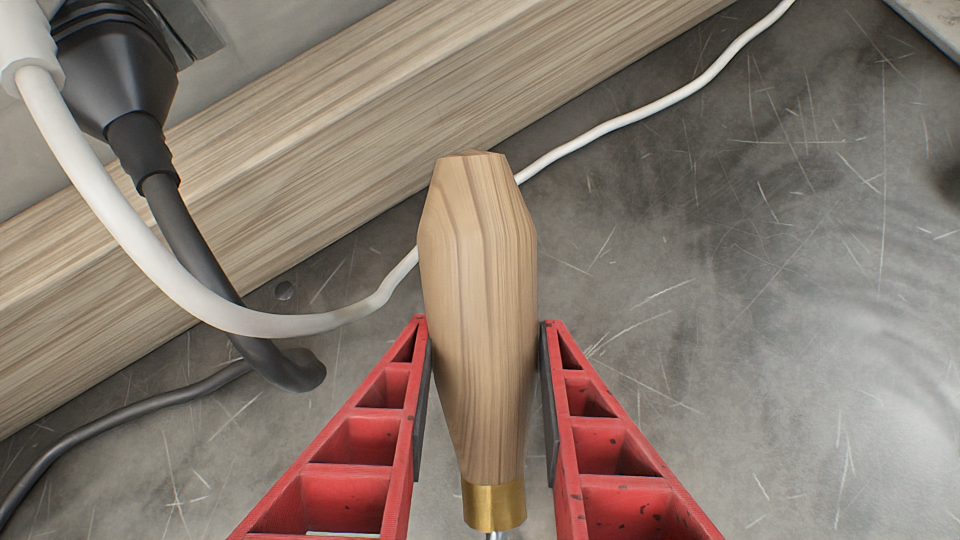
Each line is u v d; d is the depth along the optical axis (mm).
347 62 272
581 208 334
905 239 310
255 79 282
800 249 314
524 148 350
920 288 301
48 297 259
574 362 149
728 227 322
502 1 274
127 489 311
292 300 335
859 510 272
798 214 320
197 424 318
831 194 322
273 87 272
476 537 286
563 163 345
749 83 349
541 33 293
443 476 296
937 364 289
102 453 318
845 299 303
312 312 331
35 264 255
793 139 334
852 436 283
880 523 270
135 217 113
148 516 305
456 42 270
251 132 265
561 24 296
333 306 331
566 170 343
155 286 290
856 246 311
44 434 325
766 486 280
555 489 128
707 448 288
